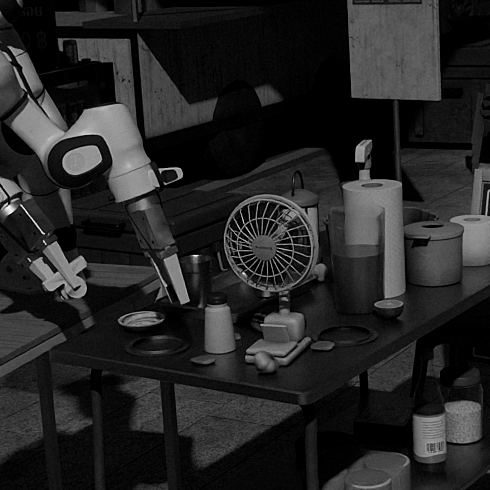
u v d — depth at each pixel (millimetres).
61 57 6560
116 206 5122
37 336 2894
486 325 3700
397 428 3440
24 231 2741
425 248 3029
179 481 3487
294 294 3023
